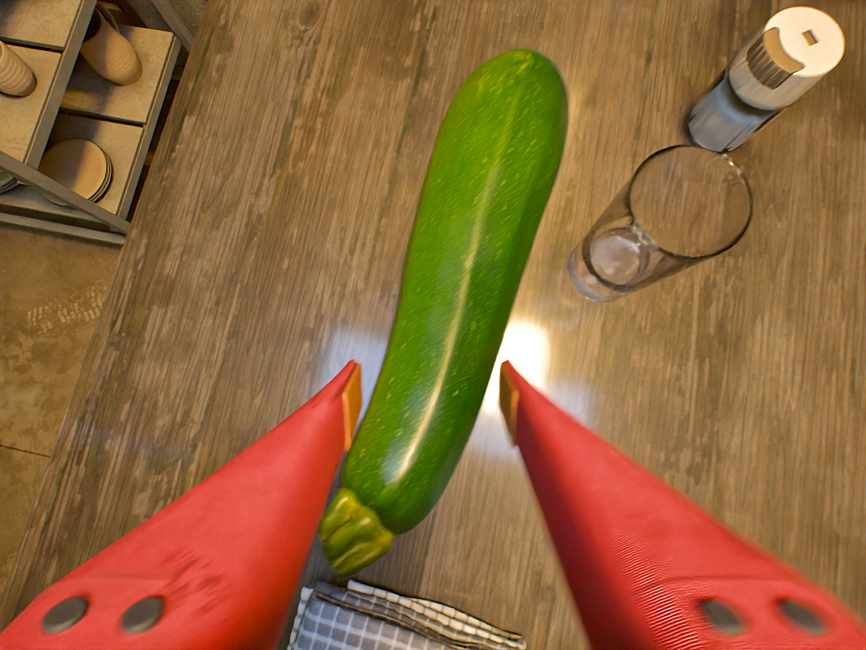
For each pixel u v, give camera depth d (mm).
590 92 440
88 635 51
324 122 443
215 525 69
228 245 426
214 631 55
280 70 453
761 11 448
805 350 395
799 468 380
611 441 388
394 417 134
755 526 374
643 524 68
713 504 377
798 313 400
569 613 367
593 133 433
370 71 450
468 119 161
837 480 377
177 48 1180
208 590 58
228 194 434
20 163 814
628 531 68
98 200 1110
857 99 430
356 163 435
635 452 386
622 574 62
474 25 455
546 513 94
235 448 396
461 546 378
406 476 128
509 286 154
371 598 344
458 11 458
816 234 411
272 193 433
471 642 332
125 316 418
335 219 427
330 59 454
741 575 58
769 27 325
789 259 408
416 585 374
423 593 373
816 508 374
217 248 426
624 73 442
